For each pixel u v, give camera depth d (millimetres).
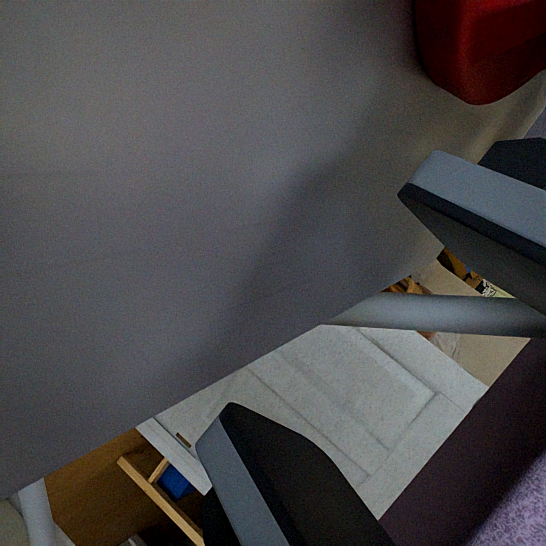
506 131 274
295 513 62
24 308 79
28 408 97
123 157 75
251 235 122
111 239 84
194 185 93
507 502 188
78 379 104
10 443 99
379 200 181
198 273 114
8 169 62
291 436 84
